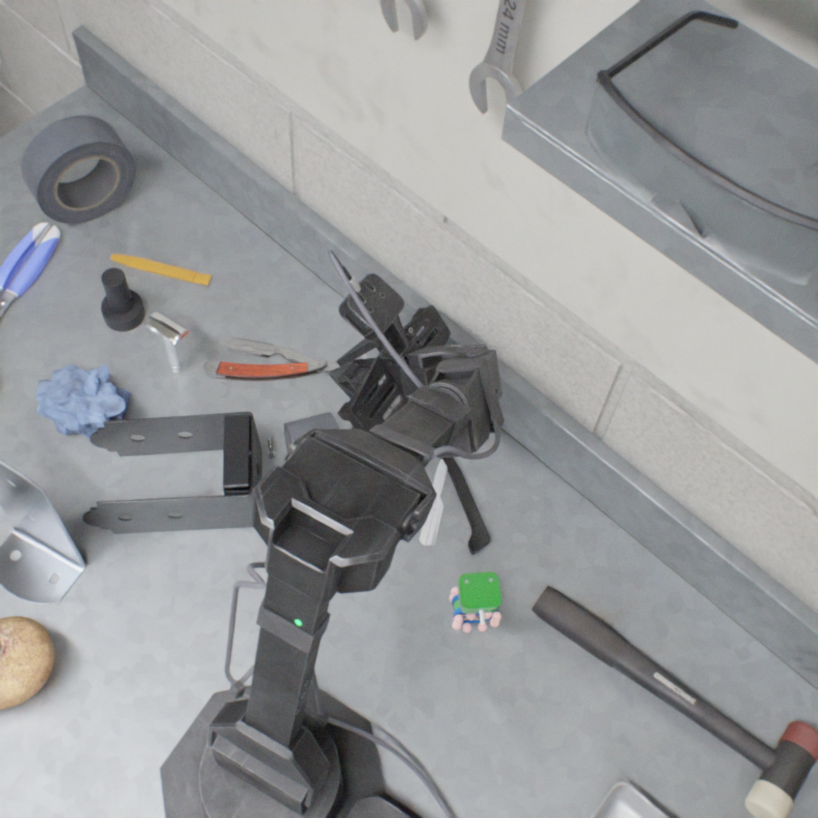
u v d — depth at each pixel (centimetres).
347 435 77.8
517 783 103.6
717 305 84.7
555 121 62.0
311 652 76.5
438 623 111.2
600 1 73.8
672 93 63.5
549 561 115.1
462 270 110.9
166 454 119.6
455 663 109.2
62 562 112.5
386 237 117.9
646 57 64.9
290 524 70.9
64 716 105.0
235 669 107.9
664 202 59.3
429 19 87.8
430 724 106.0
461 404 90.4
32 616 109.8
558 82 63.6
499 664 109.3
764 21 65.6
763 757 103.2
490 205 98.0
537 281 100.3
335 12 96.4
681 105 63.0
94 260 132.4
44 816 100.3
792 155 61.4
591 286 94.8
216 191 138.2
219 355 126.3
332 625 110.6
